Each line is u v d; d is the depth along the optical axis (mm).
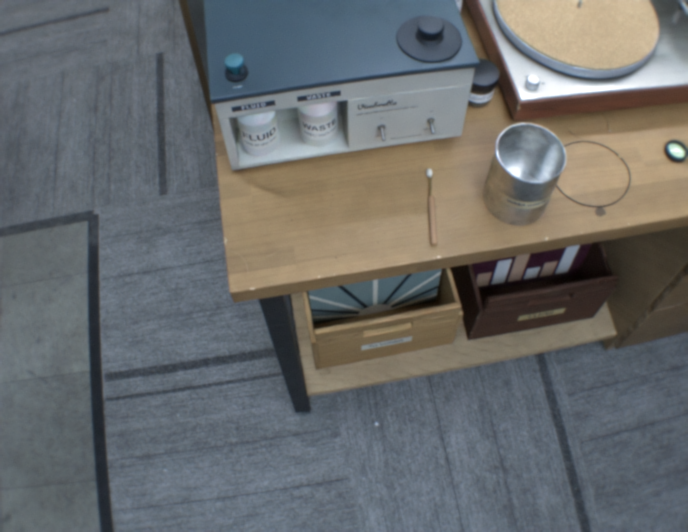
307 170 1064
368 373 1678
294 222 1022
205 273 1938
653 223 1025
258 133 992
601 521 1612
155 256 1963
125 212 2032
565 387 1779
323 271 985
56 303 1895
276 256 996
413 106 987
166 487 1662
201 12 1352
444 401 1768
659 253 1435
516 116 1068
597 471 1673
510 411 1753
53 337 1847
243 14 963
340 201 1038
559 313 1657
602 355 1819
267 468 1689
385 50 927
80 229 2006
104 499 1640
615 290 1693
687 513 1610
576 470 1676
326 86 910
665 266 1416
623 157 1077
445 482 1670
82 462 1686
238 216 1027
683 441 1700
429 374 1692
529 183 916
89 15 2439
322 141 1039
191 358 1823
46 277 1933
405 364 1688
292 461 1698
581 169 1065
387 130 1028
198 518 1627
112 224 2013
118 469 1681
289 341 1291
